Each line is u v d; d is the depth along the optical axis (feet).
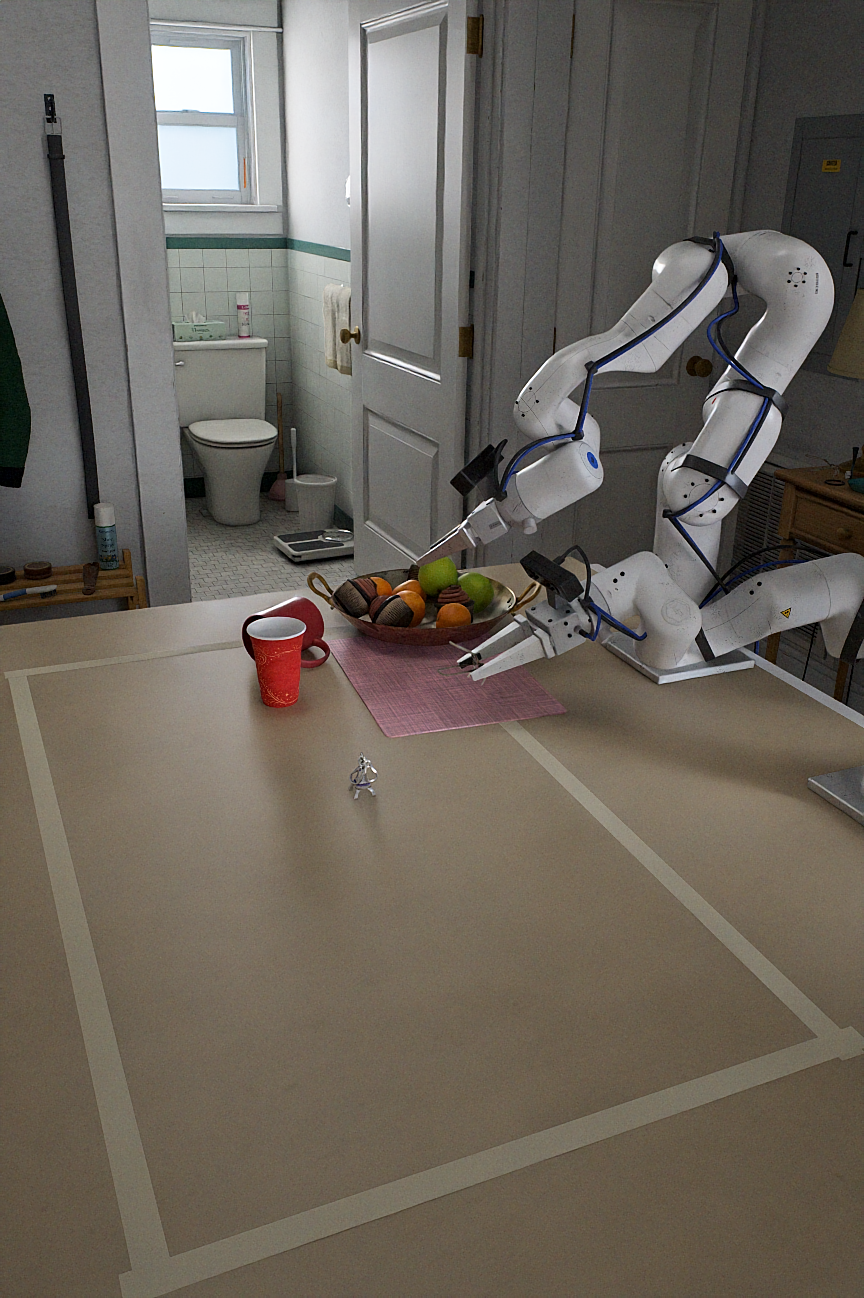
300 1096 2.841
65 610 9.819
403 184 11.363
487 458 5.158
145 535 9.769
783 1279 2.388
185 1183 2.588
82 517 9.572
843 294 9.706
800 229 10.081
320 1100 2.830
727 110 10.447
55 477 9.361
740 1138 2.741
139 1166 2.629
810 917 3.583
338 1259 2.413
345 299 13.716
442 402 11.253
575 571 6.777
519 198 9.925
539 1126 2.765
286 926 3.489
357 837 3.972
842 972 3.333
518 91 9.566
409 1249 2.438
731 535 11.639
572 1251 2.441
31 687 5.090
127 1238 2.450
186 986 3.221
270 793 4.247
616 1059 2.983
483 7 9.693
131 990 3.201
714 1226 2.507
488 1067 2.947
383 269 12.167
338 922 3.513
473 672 4.756
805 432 10.430
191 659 5.422
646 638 4.886
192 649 5.535
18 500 9.316
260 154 16.333
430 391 11.483
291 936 3.444
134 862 3.801
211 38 15.892
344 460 15.781
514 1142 2.716
